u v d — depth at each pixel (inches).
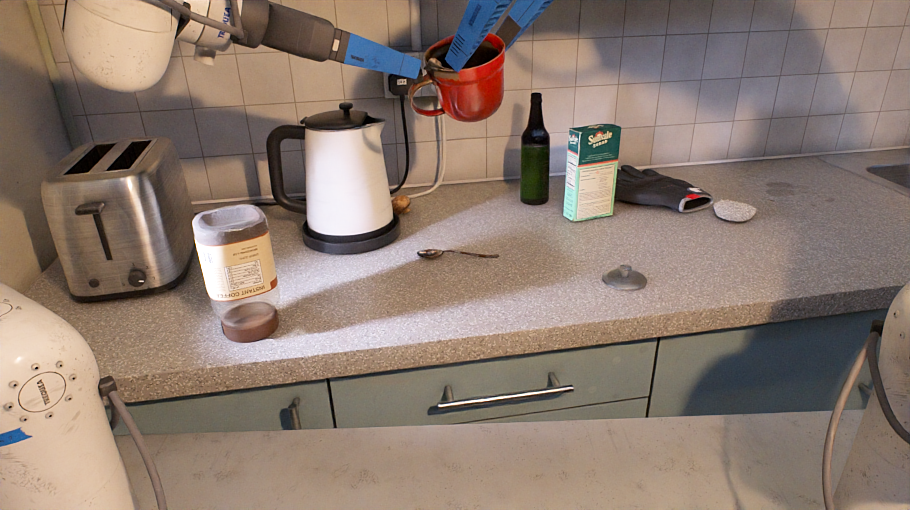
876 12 53.56
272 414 33.61
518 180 53.91
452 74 27.73
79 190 32.84
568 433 29.41
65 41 17.76
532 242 42.10
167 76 45.61
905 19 54.35
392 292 36.15
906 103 58.25
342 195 39.71
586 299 34.95
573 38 49.82
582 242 41.94
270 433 29.82
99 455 18.87
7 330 16.18
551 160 54.25
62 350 16.85
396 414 35.17
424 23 47.24
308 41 22.05
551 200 49.31
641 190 46.99
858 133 58.77
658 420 30.09
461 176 53.38
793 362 39.16
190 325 33.28
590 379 36.66
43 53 43.79
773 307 34.67
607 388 37.23
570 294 35.51
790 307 34.91
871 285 35.72
